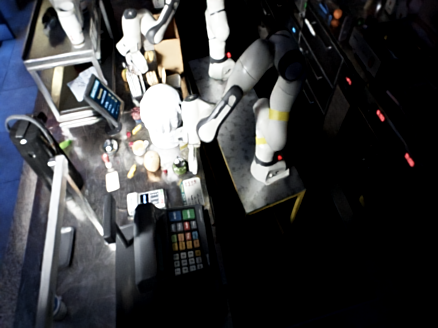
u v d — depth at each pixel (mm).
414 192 1708
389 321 1946
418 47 1968
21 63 3387
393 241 2236
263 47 1037
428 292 2040
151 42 1489
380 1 2305
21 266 1250
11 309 1161
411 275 2102
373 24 1837
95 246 1294
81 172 1501
